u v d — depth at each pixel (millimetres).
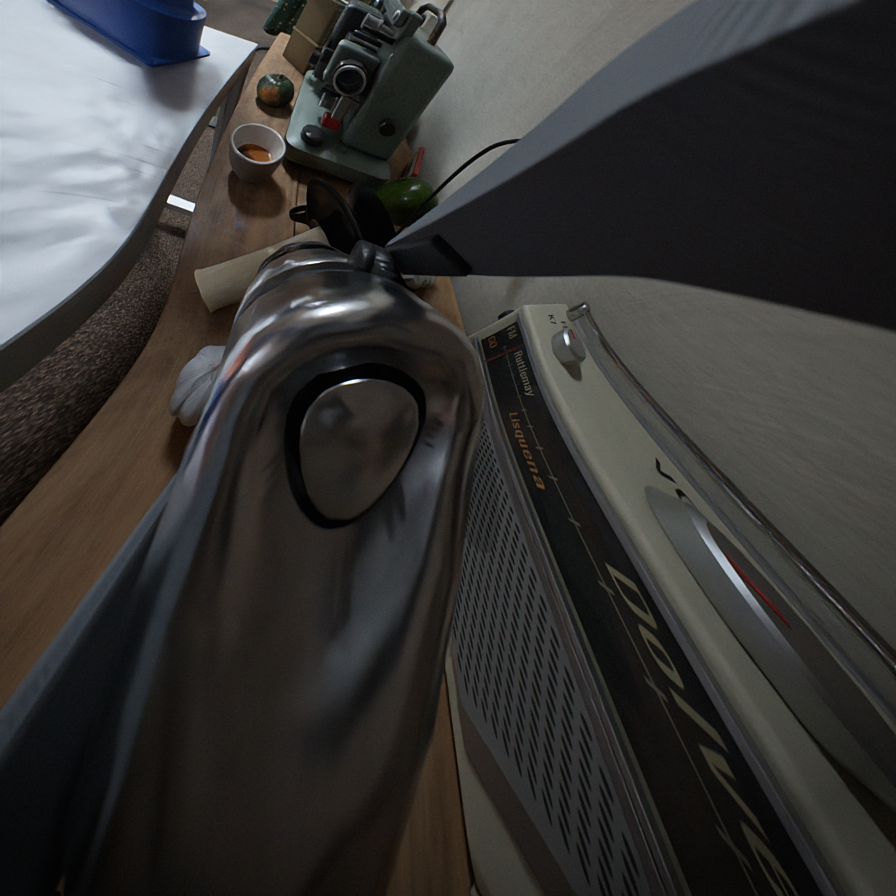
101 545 144
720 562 116
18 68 249
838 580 167
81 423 543
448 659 172
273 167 335
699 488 173
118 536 146
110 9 309
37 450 525
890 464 160
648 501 127
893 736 113
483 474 161
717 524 144
